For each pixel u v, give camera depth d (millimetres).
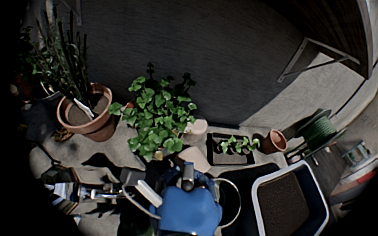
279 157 347
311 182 165
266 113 418
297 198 152
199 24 214
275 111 416
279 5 152
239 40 236
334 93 386
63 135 134
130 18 193
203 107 374
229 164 287
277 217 111
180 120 170
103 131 182
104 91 226
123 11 180
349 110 663
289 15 167
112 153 194
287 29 213
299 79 310
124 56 248
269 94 347
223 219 125
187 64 272
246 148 318
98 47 223
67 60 79
